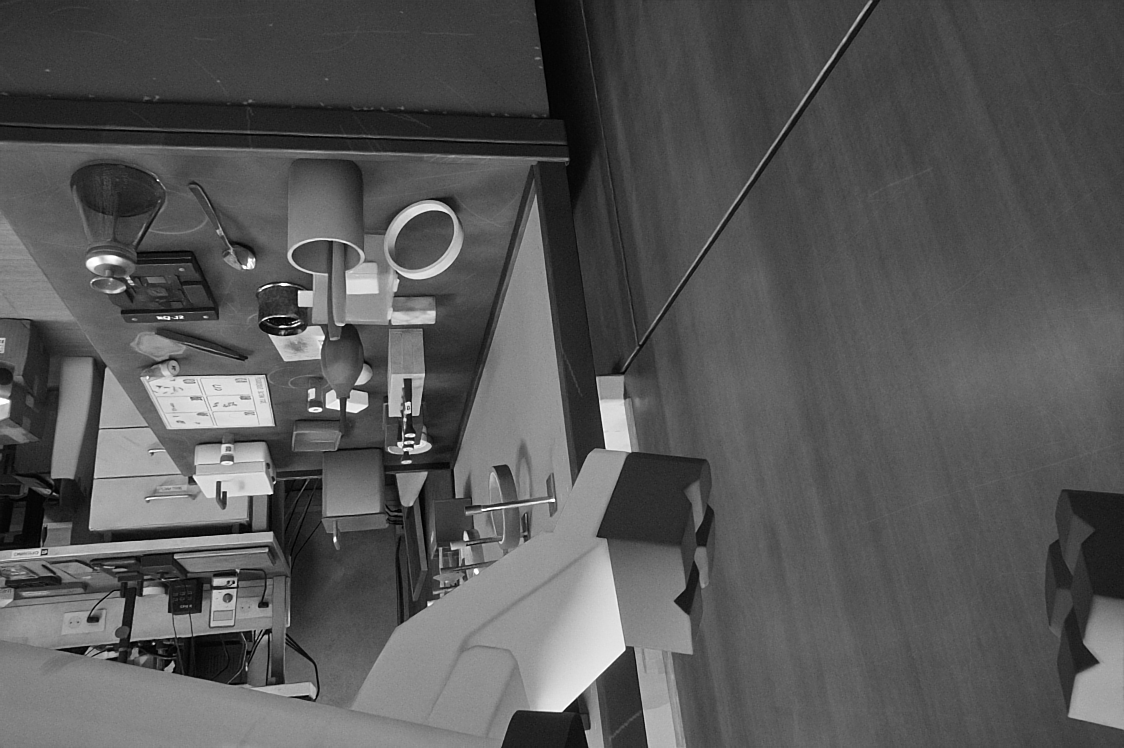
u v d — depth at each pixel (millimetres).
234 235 828
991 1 296
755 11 469
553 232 722
